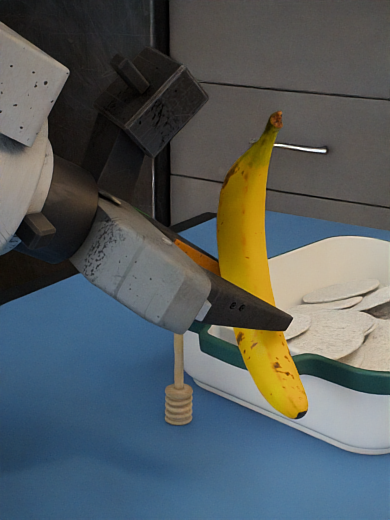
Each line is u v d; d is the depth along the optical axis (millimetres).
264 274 491
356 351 618
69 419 591
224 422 594
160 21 1648
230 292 410
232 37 1613
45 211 375
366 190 1581
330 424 552
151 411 606
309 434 582
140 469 533
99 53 1710
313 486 522
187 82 387
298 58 1563
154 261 370
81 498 501
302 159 1623
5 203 338
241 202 479
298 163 1630
